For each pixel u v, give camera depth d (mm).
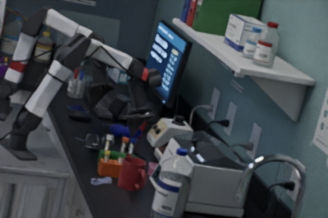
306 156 2974
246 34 3200
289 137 3118
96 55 3171
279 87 3021
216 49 3160
